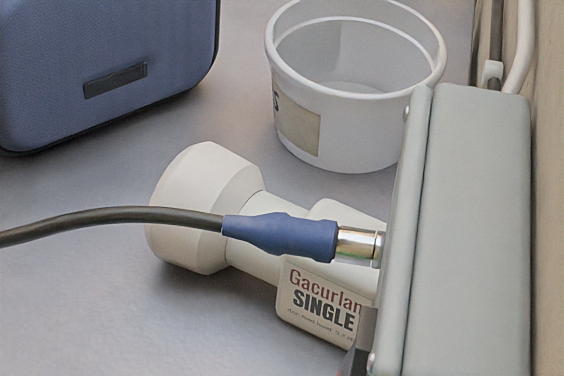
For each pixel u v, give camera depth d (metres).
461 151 0.381
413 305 0.328
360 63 0.663
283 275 0.504
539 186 0.375
